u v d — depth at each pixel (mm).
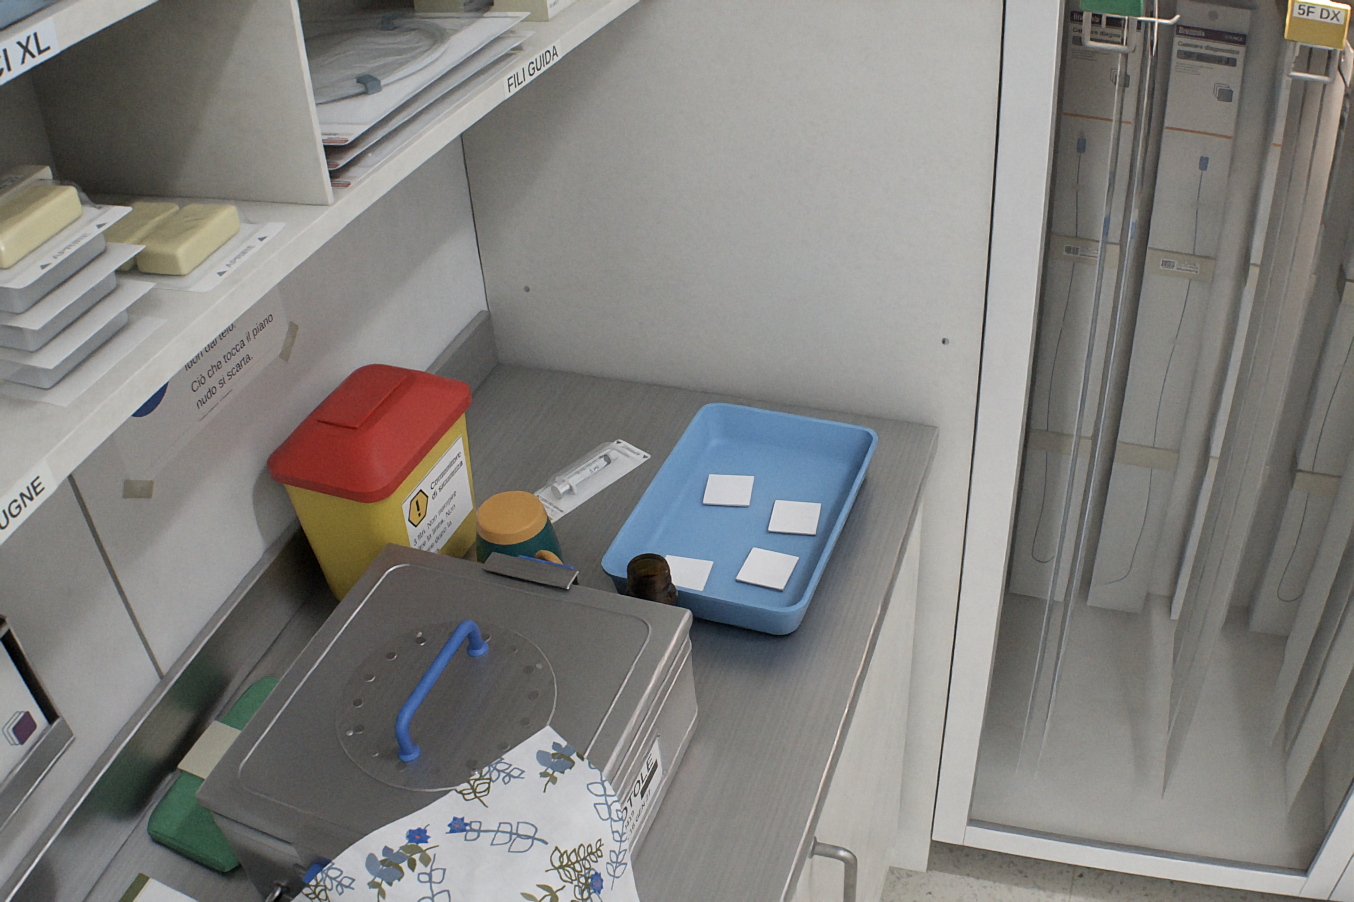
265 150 679
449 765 810
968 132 1154
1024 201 1176
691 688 967
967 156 1169
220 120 675
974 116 1142
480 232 1390
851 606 1122
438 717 846
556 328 1443
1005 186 1172
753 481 1266
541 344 1464
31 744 712
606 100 1243
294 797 785
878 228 1245
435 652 899
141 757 908
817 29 1134
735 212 1282
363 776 803
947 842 1934
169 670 955
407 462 1029
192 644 981
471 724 841
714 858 899
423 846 750
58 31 450
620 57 1209
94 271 541
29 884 774
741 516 1227
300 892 818
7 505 469
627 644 908
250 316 1012
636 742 856
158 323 584
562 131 1280
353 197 708
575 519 1232
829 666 1061
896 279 1275
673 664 916
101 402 526
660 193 1293
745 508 1237
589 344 1443
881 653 1258
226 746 964
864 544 1191
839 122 1187
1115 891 1837
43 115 714
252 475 1051
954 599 1517
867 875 1500
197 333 588
